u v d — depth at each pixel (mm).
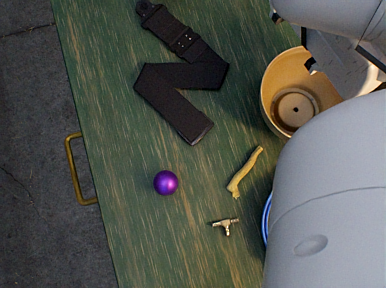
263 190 701
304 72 707
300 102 720
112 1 771
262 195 700
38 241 1204
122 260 671
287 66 691
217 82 726
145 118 724
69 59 744
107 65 743
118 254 673
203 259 675
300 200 117
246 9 775
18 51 1331
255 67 750
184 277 668
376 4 207
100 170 702
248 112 731
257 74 747
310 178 118
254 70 748
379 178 103
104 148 710
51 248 1201
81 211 1226
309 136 128
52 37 1344
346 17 217
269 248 126
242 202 696
